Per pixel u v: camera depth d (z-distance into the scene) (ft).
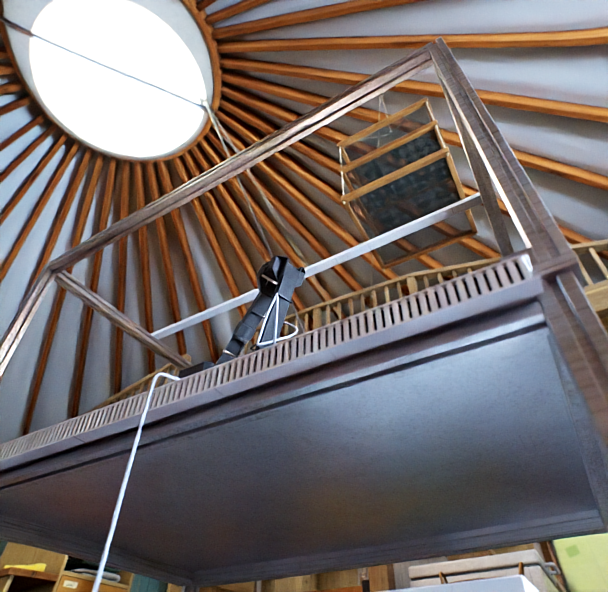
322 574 15.972
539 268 1.813
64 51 10.187
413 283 11.696
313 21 9.444
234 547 4.742
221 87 11.049
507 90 8.999
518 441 2.888
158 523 4.153
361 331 1.970
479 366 2.267
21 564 7.768
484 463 3.140
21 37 10.005
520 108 8.771
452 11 8.308
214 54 10.338
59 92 10.845
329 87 10.338
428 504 3.754
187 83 10.724
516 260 1.788
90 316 14.425
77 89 10.791
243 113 11.291
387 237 5.160
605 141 8.829
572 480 3.391
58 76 10.572
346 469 3.223
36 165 12.346
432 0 8.324
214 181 4.482
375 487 3.474
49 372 15.370
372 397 2.495
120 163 12.816
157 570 5.141
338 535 4.408
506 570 6.010
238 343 3.848
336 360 2.131
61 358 15.150
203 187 4.534
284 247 12.935
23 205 12.738
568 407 2.508
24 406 15.781
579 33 7.743
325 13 8.880
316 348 2.050
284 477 3.333
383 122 6.859
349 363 2.067
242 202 12.974
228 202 12.676
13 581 6.940
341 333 2.040
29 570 6.811
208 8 10.067
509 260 1.790
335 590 7.040
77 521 4.150
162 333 6.475
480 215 10.872
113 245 13.776
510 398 2.495
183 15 9.661
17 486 3.082
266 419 2.683
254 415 2.325
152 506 3.807
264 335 3.382
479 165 4.380
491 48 8.532
